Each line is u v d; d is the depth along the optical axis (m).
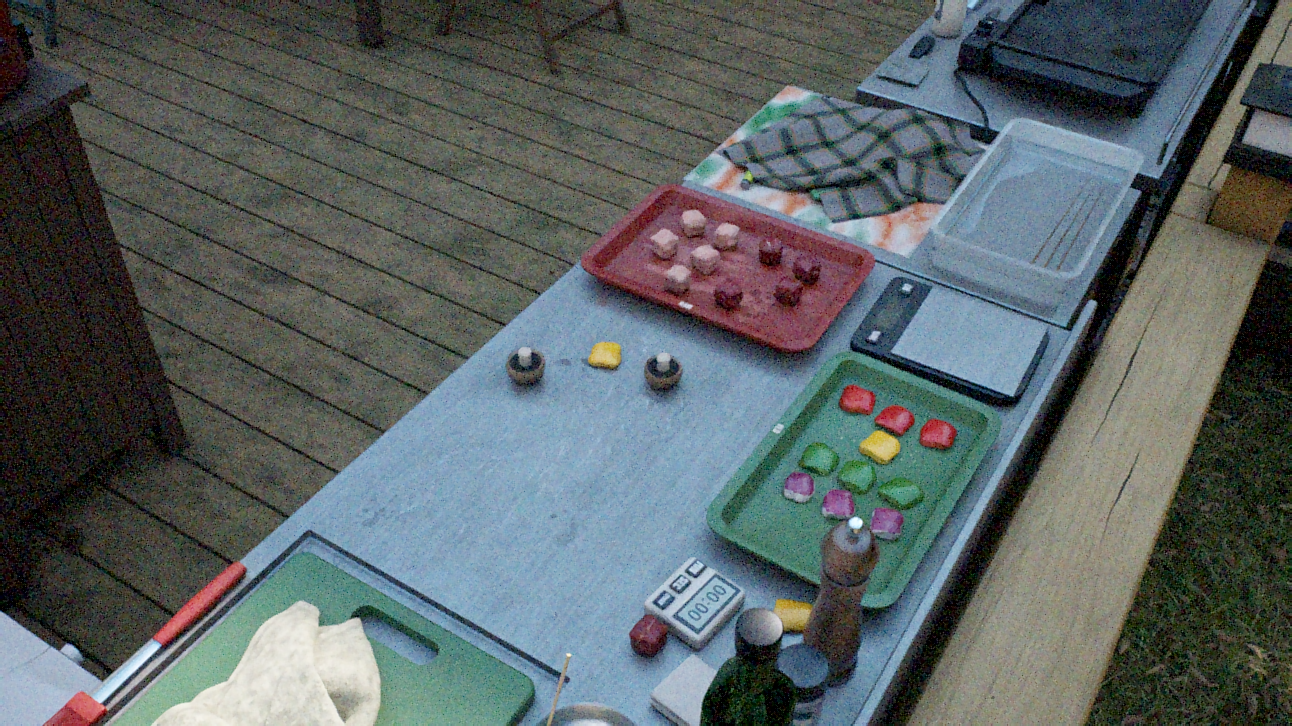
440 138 3.486
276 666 1.014
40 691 1.528
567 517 1.217
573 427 1.316
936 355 1.385
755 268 1.536
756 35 4.015
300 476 2.466
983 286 1.520
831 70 3.836
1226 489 2.962
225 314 2.859
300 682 0.990
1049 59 1.892
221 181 3.293
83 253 2.116
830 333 1.445
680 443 1.300
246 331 2.813
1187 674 2.561
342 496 1.234
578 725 1.009
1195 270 1.552
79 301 2.147
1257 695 2.516
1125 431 1.324
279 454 2.512
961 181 1.688
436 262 3.028
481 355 1.404
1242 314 1.489
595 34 4.003
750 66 3.848
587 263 1.494
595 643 1.102
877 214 1.636
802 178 1.665
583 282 1.513
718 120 3.586
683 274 1.477
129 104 3.603
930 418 1.331
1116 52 1.914
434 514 1.217
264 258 3.031
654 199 1.604
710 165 1.726
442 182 3.308
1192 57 2.048
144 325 2.294
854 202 1.645
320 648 1.058
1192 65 2.026
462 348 2.779
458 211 3.203
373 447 1.288
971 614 1.133
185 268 2.993
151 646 1.081
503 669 1.072
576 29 3.831
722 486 1.253
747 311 1.469
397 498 1.233
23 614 2.195
